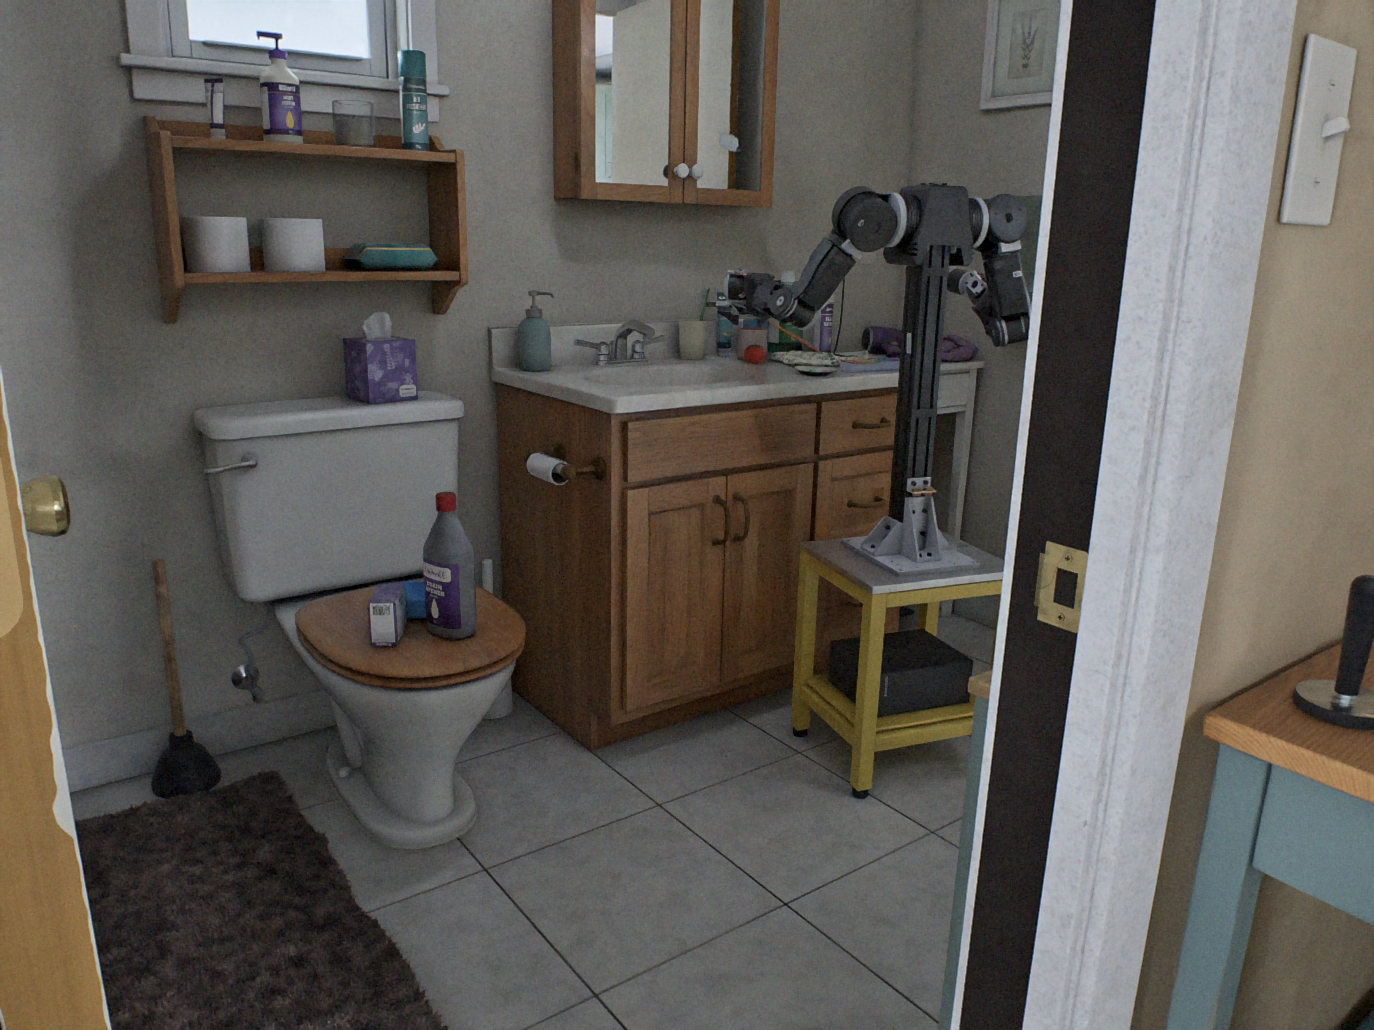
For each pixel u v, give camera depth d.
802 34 2.718
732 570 2.257
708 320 2.727
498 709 2.406
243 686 2.204
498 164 2.292
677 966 1.595
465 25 2.175
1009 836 0.738
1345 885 0.676
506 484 2.428
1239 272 0.591
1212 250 0.571
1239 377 0.618
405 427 2.086
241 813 1.956
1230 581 0.712
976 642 2.933
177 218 1.786
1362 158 0.692
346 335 2.175
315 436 1.979
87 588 1.981
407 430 2.090
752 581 2.307
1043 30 2.631
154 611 2.066
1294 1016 1.057
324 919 1.665
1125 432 0.609
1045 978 0.715
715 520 2.194
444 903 1.735
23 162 1.763
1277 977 0.989
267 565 1.989
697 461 2.127
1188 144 0.559
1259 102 0.563
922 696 2.155
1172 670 0.655
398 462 2.096
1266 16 0.549
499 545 2.517
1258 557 0.731
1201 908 0.759
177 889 1.723
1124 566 0.622
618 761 2.225
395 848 1.888
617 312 2.569
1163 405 0.599
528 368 2.326
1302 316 0.688
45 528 0.805
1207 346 0.590
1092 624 0.646
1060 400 0.654
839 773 2.193
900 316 3.177
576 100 2.251
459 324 2.324
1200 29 0.541
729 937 1.665
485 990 1.534
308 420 1.955
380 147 2.115
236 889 1.733
